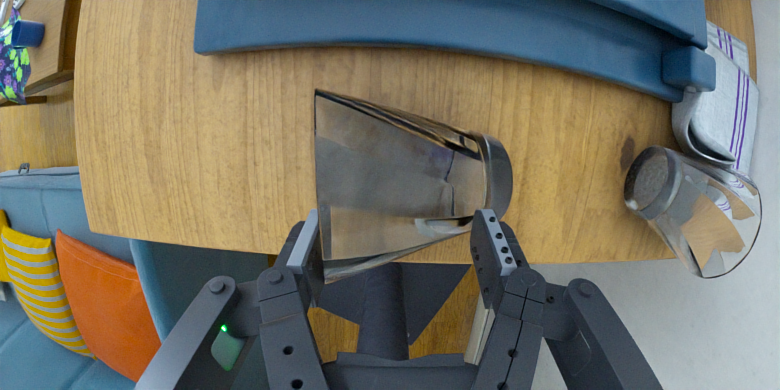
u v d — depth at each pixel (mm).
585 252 189
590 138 166
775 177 135
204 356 66
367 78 158
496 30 131
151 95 157
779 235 128
